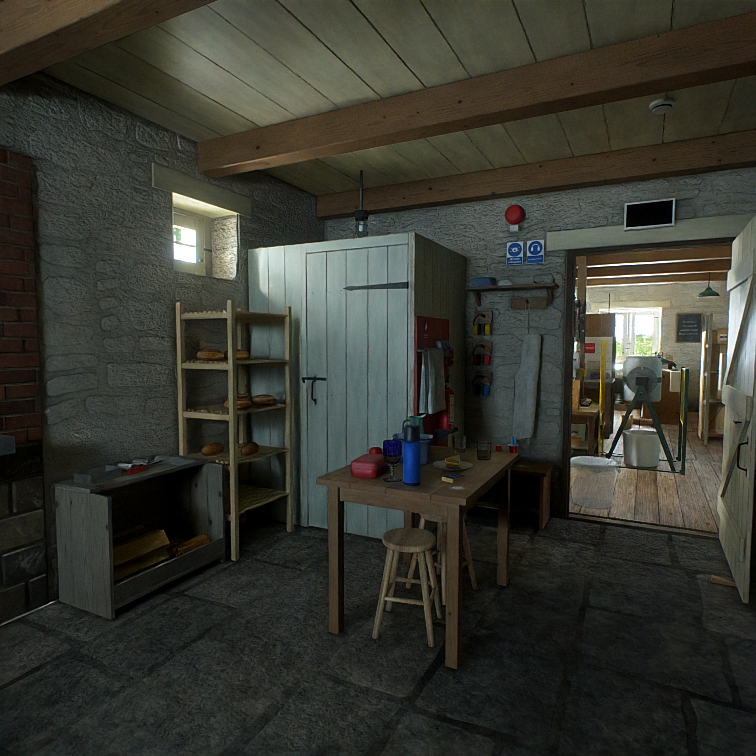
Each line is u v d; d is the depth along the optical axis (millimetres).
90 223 2929
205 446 3555
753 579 3092
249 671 2213
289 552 3480
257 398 3640
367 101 3002
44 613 2691
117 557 2737
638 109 3102
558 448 4173
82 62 2593
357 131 3043
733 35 2215
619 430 5892
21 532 2639
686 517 4200
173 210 3441
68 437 2856
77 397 2901
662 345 10999
